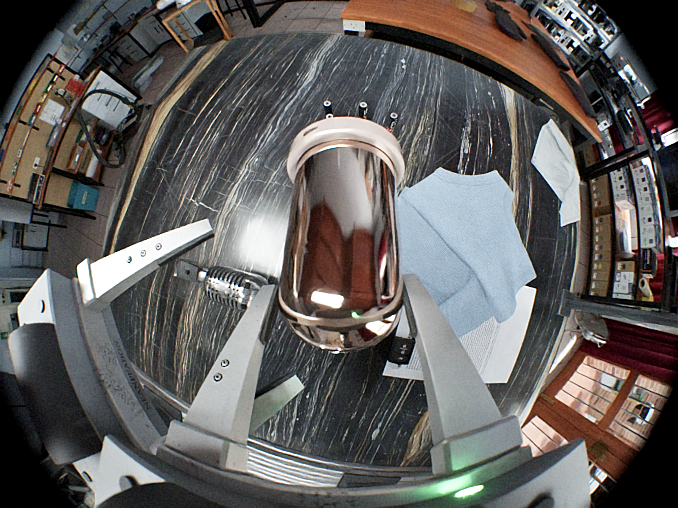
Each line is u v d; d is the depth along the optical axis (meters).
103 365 0.055
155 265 0.086
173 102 0.419
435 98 0.375
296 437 0.365
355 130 0.098
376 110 0.381
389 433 0.354
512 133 0.361
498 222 0.356
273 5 1.392
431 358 0.065
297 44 0.402
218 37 1.218
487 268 0.333
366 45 0.390
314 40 0.399
